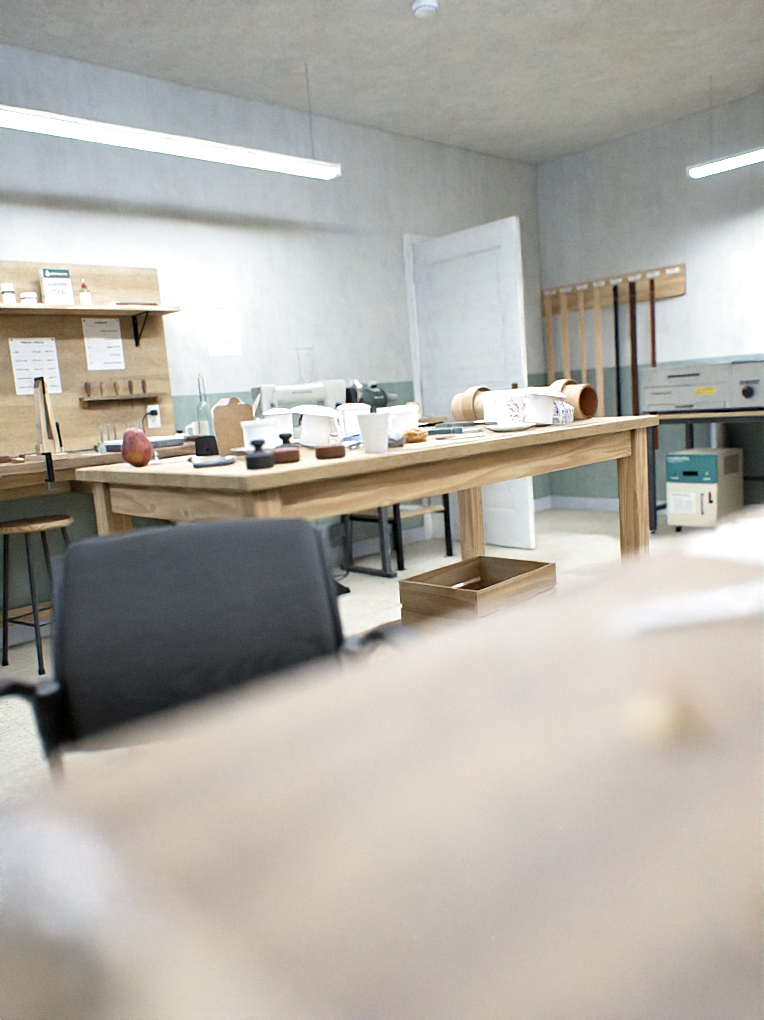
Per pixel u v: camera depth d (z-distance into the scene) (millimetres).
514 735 297
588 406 2659
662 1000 166
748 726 290
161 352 4156
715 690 324
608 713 310
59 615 1196
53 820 261
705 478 4938
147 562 1229
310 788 269
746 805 237
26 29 3466
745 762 263
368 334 5150
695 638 390
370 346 5167
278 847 235
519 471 2178
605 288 5935
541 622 436
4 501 3688
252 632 1213
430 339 5367
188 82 4157
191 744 312
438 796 257
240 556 1255
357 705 338
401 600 2731
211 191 4323
